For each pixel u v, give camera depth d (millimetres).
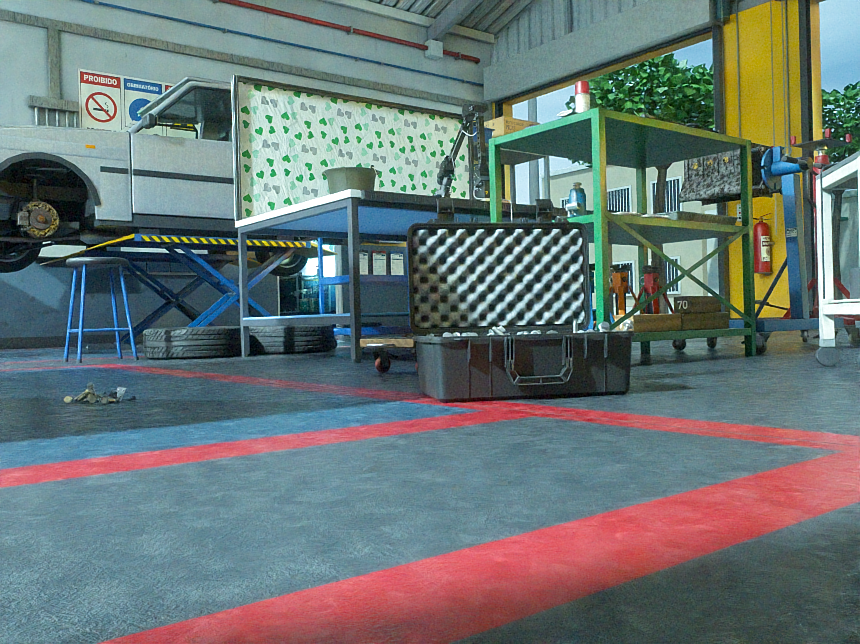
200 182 6435
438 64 11763
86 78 8730
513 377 1803
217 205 6518
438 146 5560
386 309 11136
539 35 11703
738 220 9068
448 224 2095
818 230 2646
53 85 8482
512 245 2134
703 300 3269
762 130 8866
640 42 9780
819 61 8517
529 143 3189
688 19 9236
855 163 2287
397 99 11299
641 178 3782
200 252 9488
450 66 11903
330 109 5040
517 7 11795
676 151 3422
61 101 8491
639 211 3796
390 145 5314
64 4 8606
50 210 5841
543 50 11086
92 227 6710
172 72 9321
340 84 10724
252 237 8139
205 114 7659
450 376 1793
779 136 8711
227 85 6752
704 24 9133
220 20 9692
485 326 2134
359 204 3648
